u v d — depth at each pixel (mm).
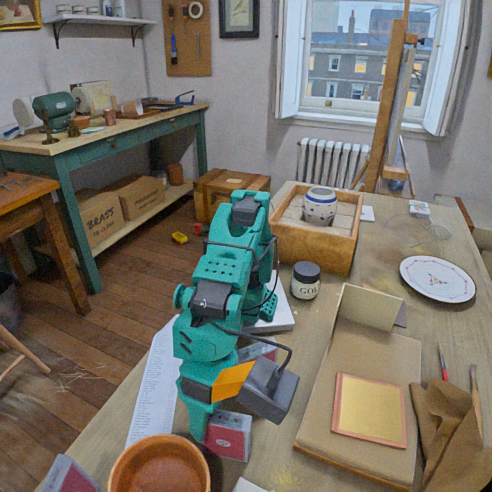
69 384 1235
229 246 323
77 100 1651
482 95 1661
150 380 448
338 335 488
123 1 1927
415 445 333
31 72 1618
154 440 328
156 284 1819
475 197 1961
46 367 1264
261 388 238
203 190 2289
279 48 1792
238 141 2494
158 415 401
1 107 1513
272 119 2292
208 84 2355
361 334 489
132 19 1982
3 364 1295
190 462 332
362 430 351
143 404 414
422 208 921
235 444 326
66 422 1089
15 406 1123
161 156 2890
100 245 1826
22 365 1300
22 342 1415
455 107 1744
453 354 477
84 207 1741
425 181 2058
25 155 1406
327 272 671
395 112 1085
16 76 1542
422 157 1992
